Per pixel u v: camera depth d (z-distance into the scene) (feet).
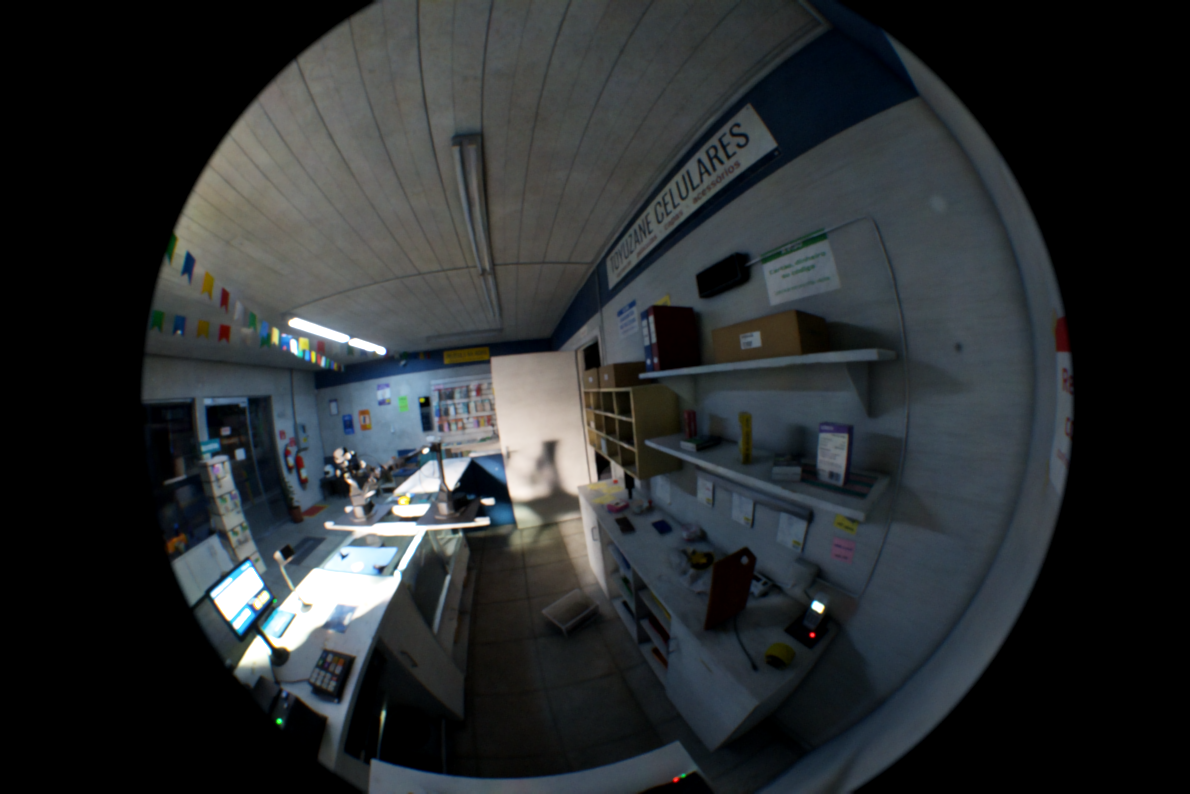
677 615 2.145
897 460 1.106
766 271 2.102
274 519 5.558
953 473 0.628
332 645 0.802
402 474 12.046
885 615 0.823
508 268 6.137
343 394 11.779
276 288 2.420
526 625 4.547
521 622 4.634
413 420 13.720
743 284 2.429
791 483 1.560
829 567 1.567
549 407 9.785
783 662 1.079
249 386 4.598
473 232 3.890
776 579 2.176
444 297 7.036
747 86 1.131
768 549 2.356
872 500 0.989
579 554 7.673
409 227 3.265
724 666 1.344
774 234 1.877
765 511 2.446
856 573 1.273
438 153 1.928
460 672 2.506
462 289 6.801
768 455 2.238
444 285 6.198
